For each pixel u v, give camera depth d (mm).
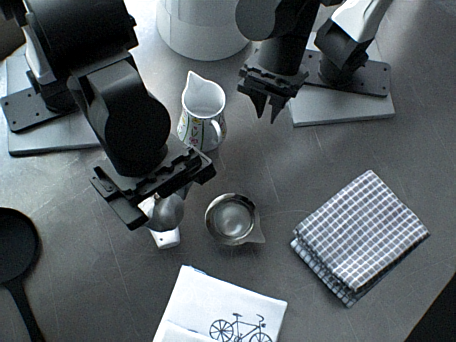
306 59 1199
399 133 1183
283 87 839
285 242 1086
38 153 1112
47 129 1115
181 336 998
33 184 1090
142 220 626
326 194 1126
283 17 765
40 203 1079
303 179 1133
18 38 1346
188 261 1061
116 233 1069
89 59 568
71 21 540
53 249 1051
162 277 1047
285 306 1034
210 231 1041
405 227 1040
